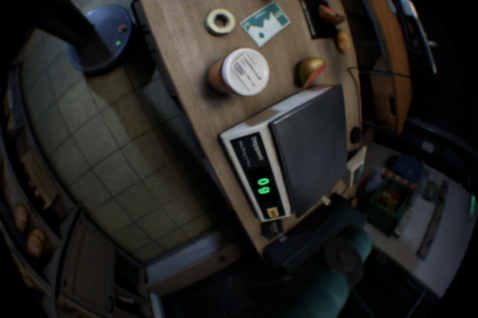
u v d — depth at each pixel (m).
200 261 1.164
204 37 0.279
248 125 0.338
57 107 0.708
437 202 0.777
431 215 0.751
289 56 0.371
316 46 0.392
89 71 0.633
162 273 1.332
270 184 0.396
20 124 0.430
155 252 1.485
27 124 0.512
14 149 0.447
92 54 0.596
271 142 0.339
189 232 1.575
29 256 0.298
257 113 0.391
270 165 0.366
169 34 0.250
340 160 0.448
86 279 0.598
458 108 1.308
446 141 1.124
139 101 1.010
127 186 1.164
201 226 1.611
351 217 0.564
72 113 0.793
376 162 1.559
